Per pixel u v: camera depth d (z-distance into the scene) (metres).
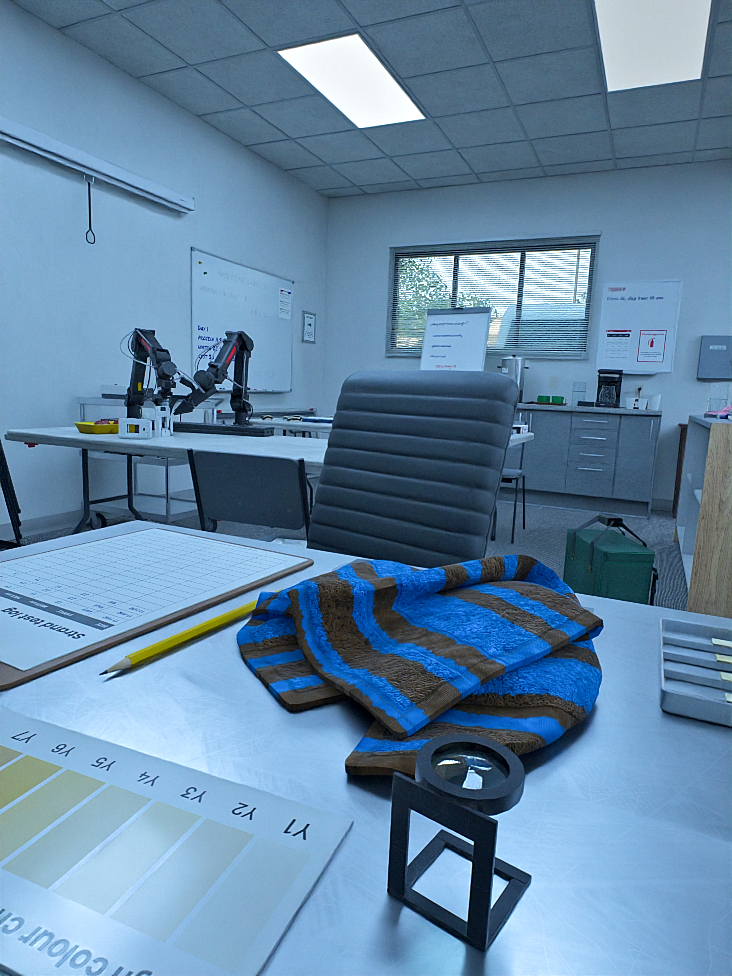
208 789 0.258
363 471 1.319
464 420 1.190
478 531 1.147
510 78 3.904
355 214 6.436
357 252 6.483
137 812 0.242
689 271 5.239
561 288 5.654
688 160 5.089
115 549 0.609
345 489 1.339
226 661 0.383
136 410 2.938
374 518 1.277
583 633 0.359
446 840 0.235
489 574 0.432
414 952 0.189
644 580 2.468
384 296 6.422
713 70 3.693
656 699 0.358
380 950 0.189
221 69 3.945
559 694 0.317
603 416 5.129
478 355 5.640
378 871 0.221
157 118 4.310
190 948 0.185
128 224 4.182
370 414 1.337
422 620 0.391
